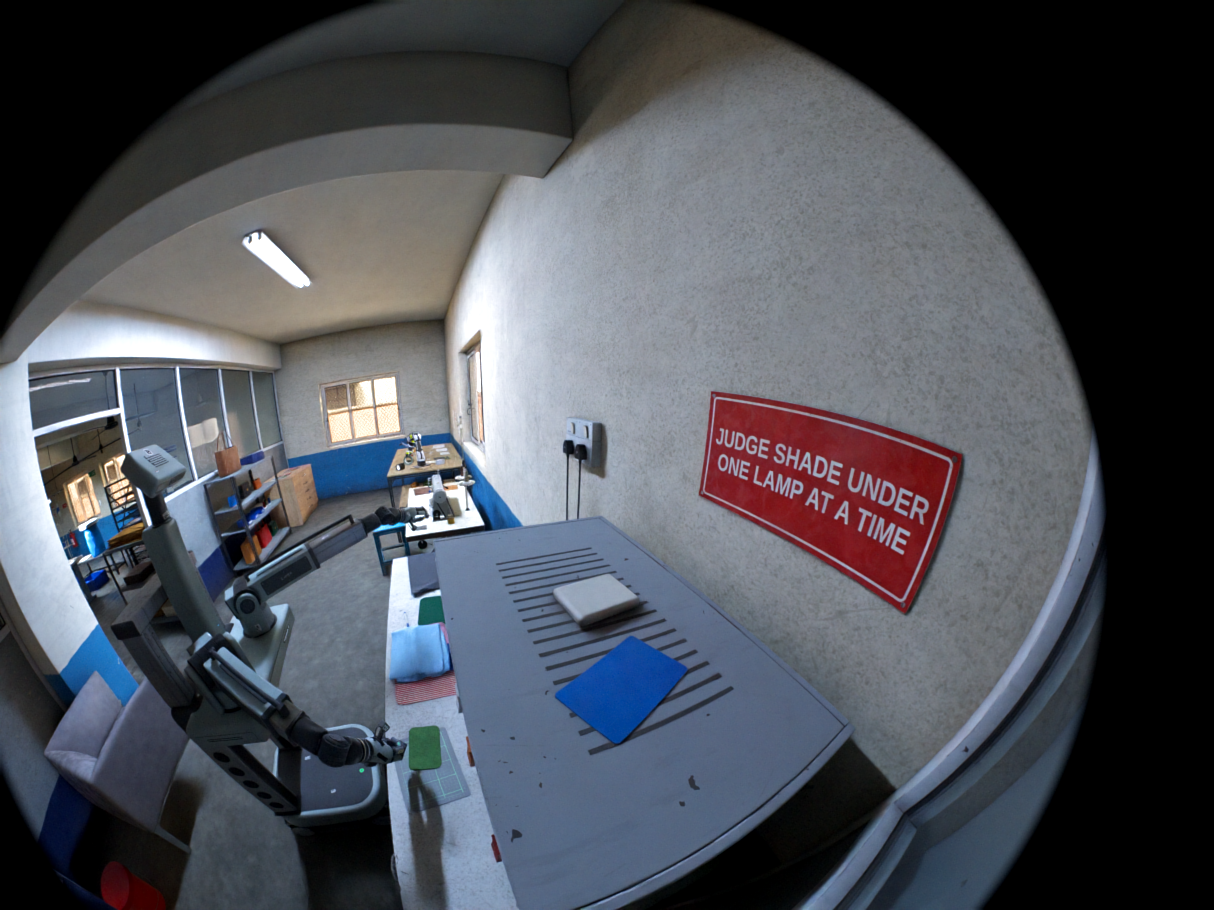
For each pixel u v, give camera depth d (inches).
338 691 72.19
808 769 8.85
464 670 15.48
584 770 10.74
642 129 12.62
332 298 108.85
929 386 6.26
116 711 30.61
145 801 20.67
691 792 9.36
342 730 52.19
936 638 7.44
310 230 49.63
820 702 11.63
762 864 15.93
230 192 14.02
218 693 22.87
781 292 11.78
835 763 12.26
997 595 4.40
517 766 10.98
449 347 174.01
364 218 52.67
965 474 5.63
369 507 196.19
